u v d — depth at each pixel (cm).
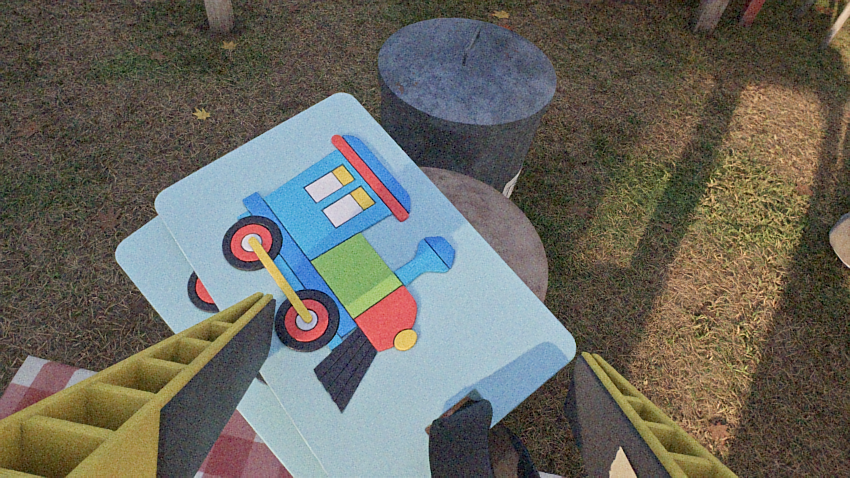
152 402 7.5
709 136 215.9
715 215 189.2
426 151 125.5
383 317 13.8
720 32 264.4
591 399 11.9
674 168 203.4
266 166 15.9
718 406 145.4
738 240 183.4
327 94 211.2
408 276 14.3
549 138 206.3
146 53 218.4
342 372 13.2
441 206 15.4
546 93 122.1
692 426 141.6
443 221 15.2
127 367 8.5
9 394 43.3
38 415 6.8
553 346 13.7
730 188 198.6
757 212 191.4
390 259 14.7
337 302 14.0
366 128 16.5
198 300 14.7
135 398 7.7
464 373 13.4
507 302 14.2
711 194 196.2
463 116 114.7
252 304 12.7
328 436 12.7
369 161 15.9
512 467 12.9
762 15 285.0
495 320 14.0
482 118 115.0
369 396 13.1
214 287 14.2
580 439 12.1
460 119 114.6
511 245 92.8
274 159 16.0
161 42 223.6
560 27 254.6
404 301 14.0
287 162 16.0
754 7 266.9
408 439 12.7
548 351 13.6
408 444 12.6
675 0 284.7
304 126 16.5
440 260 14.5
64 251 157.9
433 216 15.3
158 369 8.7
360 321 13.8
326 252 14.6
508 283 14.4
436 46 124.5
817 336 161.6
